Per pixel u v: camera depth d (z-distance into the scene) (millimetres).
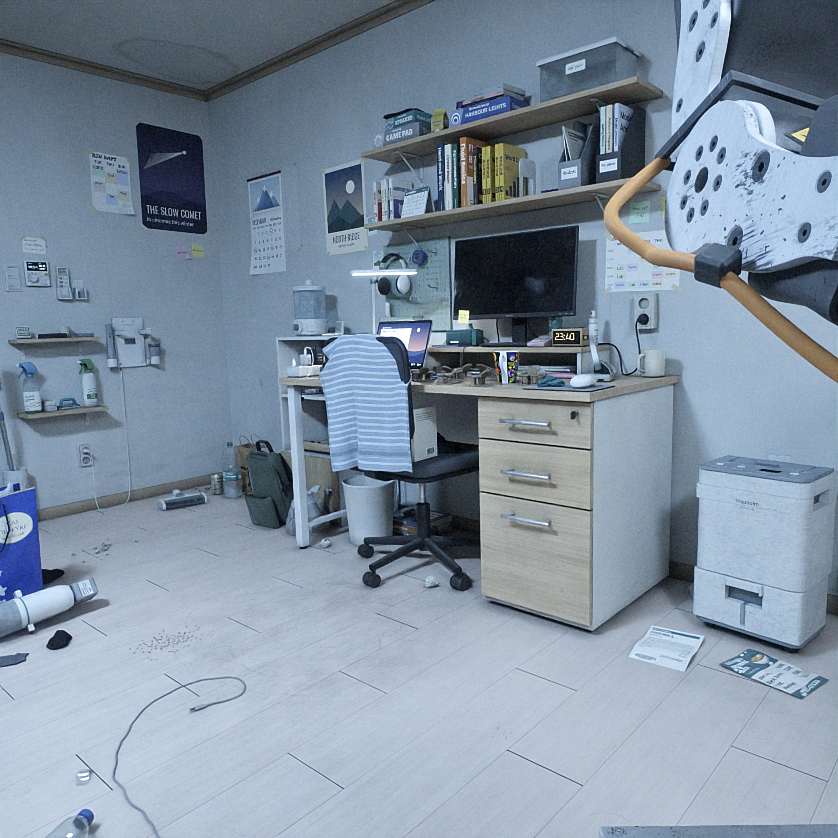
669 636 1983
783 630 1844
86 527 3320
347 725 1604
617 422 2022
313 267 3540
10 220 3264
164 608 2317
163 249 3843
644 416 2162
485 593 2235
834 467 2060
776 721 1565
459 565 2635
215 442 4183
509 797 1344
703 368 2281
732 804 1305
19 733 1614
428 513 2594
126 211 3662
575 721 1590
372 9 2974
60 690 1804
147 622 2209
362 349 2297
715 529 1955
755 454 2206
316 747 1524
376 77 3082
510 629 2075
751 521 1874
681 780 1377
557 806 1315
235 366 4138
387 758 1477
